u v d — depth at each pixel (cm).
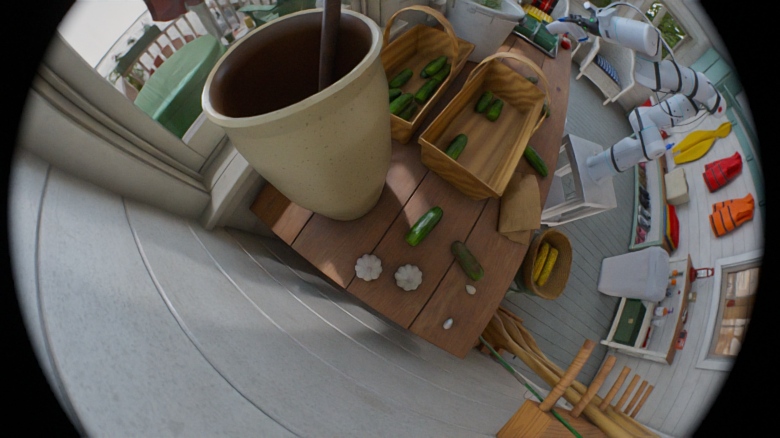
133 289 9.3
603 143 149.8
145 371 5.2
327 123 14.8
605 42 116.1
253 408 10.2
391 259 45.2
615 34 21.2
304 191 23.0
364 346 37.6
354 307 60.2
